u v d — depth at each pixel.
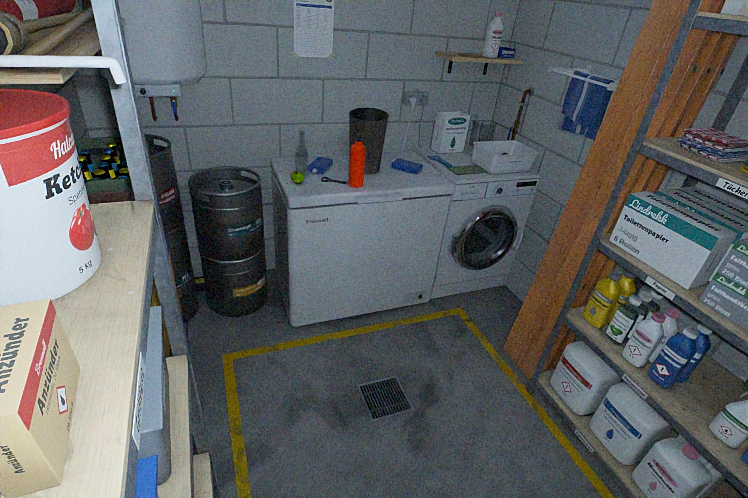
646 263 1.500
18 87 1.291
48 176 0.452
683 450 1.486
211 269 2.261
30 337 0.334
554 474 1.783
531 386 2.119
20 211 0.437
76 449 0.355
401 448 1.827
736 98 1.502
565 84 2.236
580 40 2.109
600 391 1.821
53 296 0.504
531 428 1.970
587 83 1.902
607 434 1.758
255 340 2.291
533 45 2.412
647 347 1.552
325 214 2.027
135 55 1.576
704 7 1.353
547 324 2.079
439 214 2.288
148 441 0.633
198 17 1.698
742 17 1.104
